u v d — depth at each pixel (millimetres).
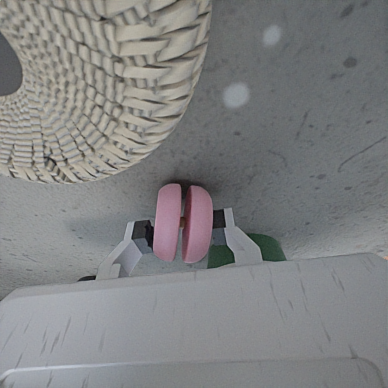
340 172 153
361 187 165
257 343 89
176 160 147
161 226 131
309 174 155
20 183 164
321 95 114
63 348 104
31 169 54
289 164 148
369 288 93
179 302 106
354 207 183
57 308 118
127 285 118
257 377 84
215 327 96
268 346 87
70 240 227
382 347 80
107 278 132
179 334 97
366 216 192
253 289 103
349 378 79
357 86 110
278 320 92
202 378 87
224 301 102
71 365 98
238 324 95
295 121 125
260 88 111
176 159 146
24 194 173
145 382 90
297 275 102
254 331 92
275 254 201
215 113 121
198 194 140
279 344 87
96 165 54
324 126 127
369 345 82
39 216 195
